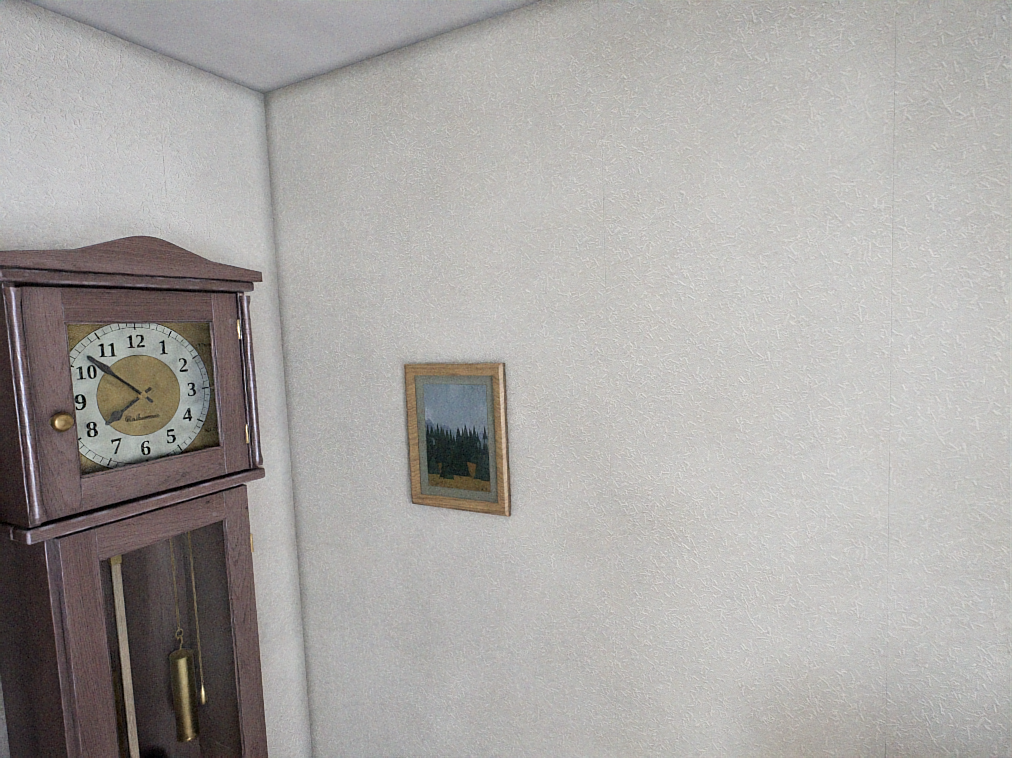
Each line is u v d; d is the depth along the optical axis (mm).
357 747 1802
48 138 1258
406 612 1655
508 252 1396
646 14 1195
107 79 1360
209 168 1584
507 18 1341
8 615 1133
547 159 1327
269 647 1762
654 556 1294
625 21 1216
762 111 1111
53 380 1026
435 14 1336
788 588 1168
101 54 1349
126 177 1398
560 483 1387
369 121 1556
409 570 1636
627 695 1356
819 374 1106
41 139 1247
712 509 1224
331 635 1811
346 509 1730
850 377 1083
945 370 1014
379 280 1590
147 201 1441
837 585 1125
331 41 1440
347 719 1812
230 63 1533
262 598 1739
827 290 1087
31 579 1072
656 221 1224
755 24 1103
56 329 1029
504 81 1359
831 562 1127
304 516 1819
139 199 1424
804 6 1063
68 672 1064
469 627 1554
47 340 1018
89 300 1075
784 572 1169
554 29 1291
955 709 1053
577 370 1340
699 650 1265
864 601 1106
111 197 1369
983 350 986
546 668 1453
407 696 1683
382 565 1682
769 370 1147
